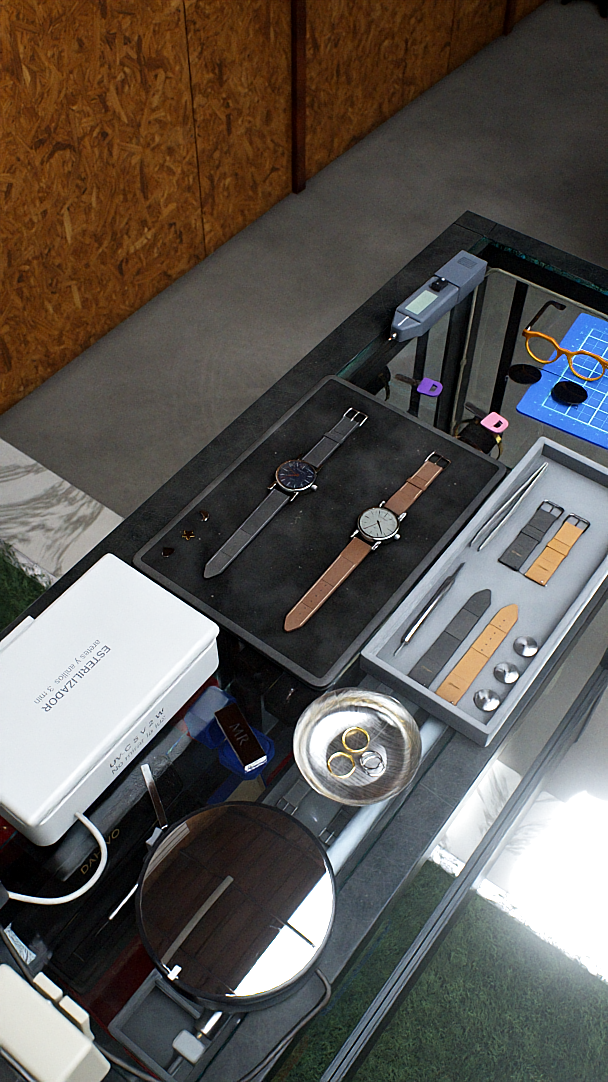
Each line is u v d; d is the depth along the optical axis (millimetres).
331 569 897
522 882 1683
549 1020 1547
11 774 723
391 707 804
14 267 2145
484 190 2890
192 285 2629
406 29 2944
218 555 907
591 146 3033
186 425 2324
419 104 3175
